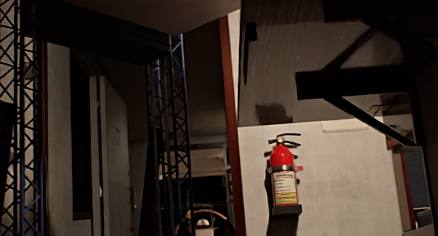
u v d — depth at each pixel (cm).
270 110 202.7
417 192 293.0
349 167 307.8
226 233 640.1
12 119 162.0
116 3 176.5
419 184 294.3
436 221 171.0
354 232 300.3
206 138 815.4
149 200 203.1
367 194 304.4
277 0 124.5
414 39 124.2
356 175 306.8
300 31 140.8
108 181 488.4
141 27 192.9
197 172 1103.2
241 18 131.8
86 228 484.2
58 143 374.5
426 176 174.8
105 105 501.7
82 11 177.6
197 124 758.6
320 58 158.8
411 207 287.5
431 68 165.9
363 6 126.0
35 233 158.2
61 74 394.9
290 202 292.0
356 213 302.4
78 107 590.1
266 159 309.9
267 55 154.0
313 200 304.4
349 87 178.5
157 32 197.4
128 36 188.7
